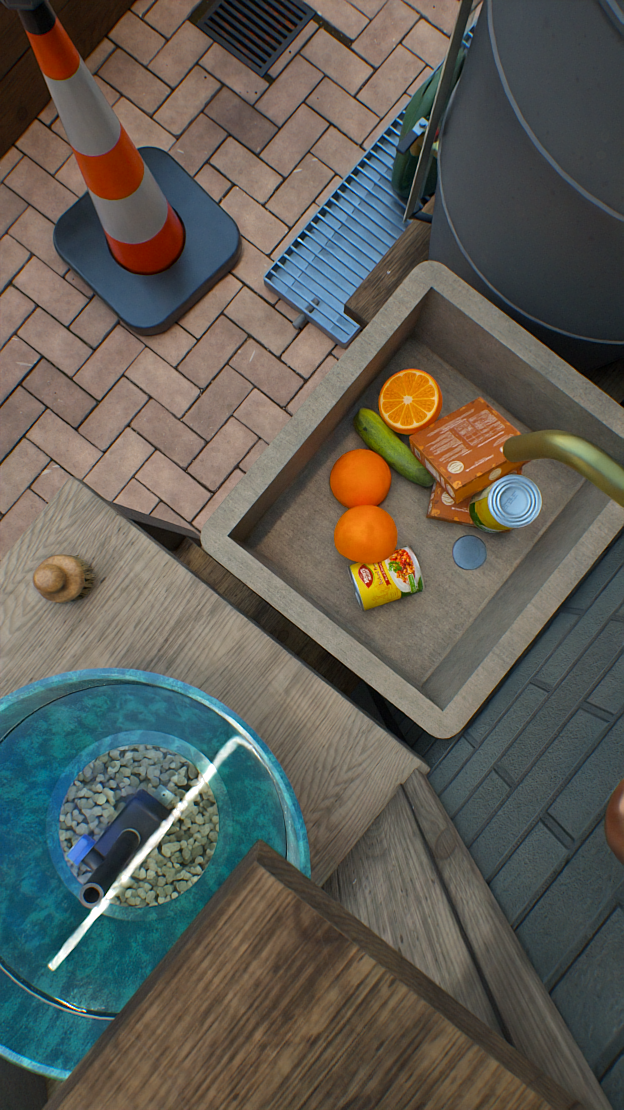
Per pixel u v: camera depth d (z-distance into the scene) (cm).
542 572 79.6
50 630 77.5
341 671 131.0
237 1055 25.1
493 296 86.7
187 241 153.9
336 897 69.9
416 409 85.6
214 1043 25.1
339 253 158.1
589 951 37.1
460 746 74.9
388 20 161.4
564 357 95.5
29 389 157.5
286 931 25.3
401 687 75.4
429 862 57.1
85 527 78.0
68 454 156.8
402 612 91.7
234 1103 25.1
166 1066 25.1
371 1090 25.1
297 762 77.0
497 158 68.3
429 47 161.2
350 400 86.2
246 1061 25.1
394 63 160.9
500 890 48.6
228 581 131.7
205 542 76.0
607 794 45.6
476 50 67.6
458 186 79.8
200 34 161.1
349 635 75.7
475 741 72.2
